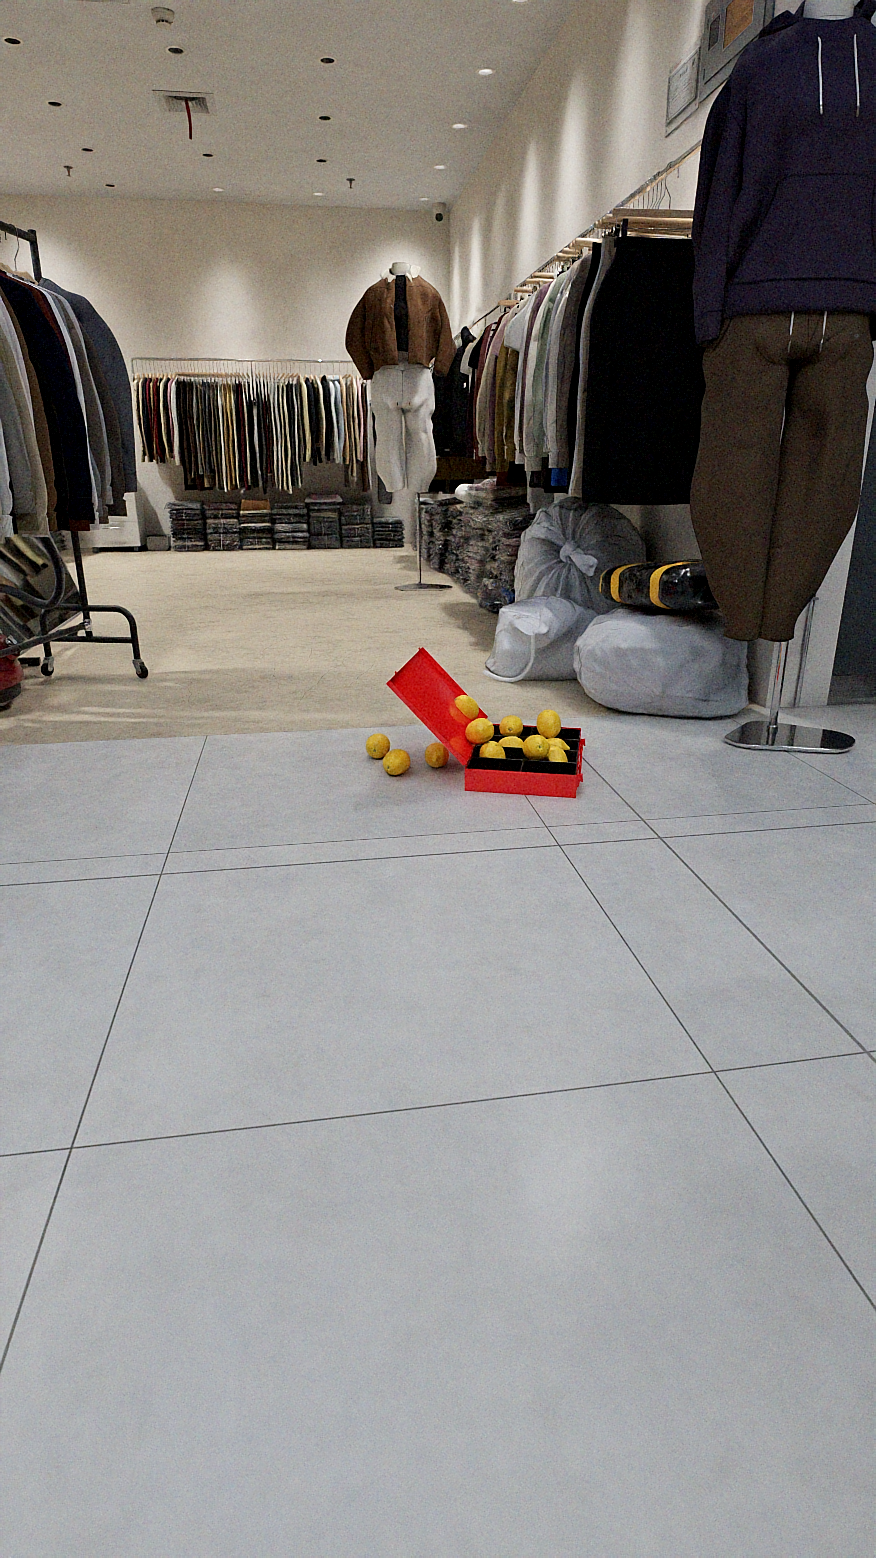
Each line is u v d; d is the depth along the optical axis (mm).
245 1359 734
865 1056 1116
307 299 7435
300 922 1445
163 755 2271
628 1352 741
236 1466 653
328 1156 955
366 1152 961
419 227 7382
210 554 7337
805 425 2129
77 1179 921
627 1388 711
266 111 5239
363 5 4008
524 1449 666
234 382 7421
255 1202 894
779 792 2019
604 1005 1224
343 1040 1149
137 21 4136
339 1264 824
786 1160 948
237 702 2776
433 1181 922
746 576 2234
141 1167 938
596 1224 869
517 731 2272
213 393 7213
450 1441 672
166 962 1328
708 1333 757
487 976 1293
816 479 2127
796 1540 606
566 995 1247
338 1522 618
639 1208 887
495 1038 1153
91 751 2303
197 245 7151
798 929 1423
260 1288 799
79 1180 920
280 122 5412
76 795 1997
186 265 7189
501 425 3743
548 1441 672
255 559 6943
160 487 7771
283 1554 599
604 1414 691
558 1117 1013
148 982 1276
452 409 5538
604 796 1994
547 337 3078
